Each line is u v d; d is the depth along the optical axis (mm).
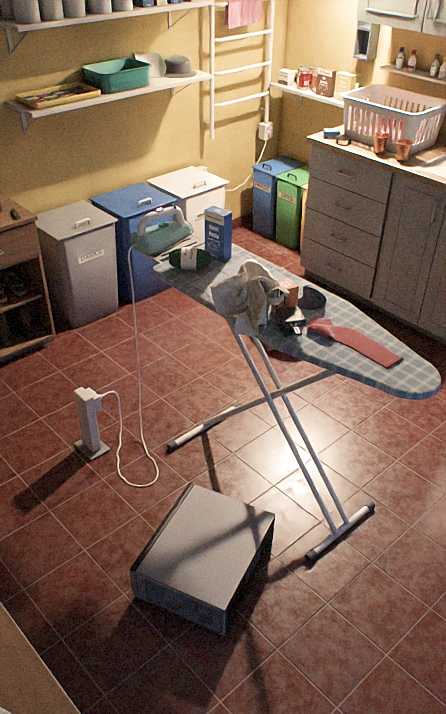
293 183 4125
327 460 2853
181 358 3427
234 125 4195
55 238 3260
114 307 3751
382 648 2171
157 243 2496
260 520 2381
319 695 2045
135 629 2213
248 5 3694
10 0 2812
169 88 3723
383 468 2820
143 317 3732
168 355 3447
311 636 2201
